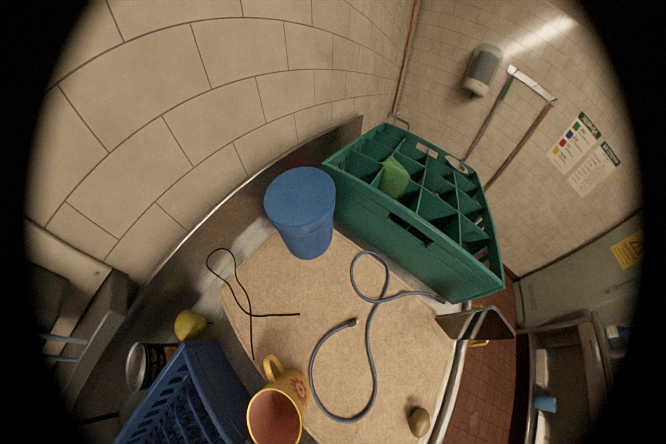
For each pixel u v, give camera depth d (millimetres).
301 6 150
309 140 386
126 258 93
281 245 349
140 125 71
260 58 172
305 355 217
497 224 982
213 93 145
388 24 369
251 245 346
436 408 146
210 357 156
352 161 381
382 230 296
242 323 236
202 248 225
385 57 511
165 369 91
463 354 188
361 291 293
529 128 401
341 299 282
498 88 453
